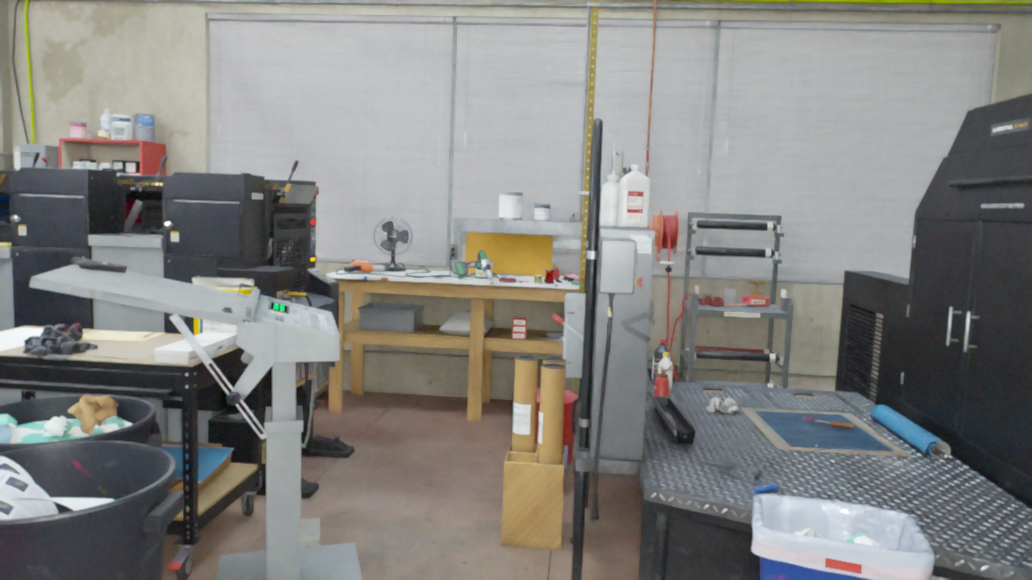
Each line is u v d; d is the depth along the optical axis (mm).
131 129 5408
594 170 2730
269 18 5384
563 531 3279
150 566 1904
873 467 2704
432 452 4261
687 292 5204
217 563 2879
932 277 3142
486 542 3144
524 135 5317
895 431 3091
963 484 2562
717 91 5163
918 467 2722
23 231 3412
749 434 3056
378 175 5444
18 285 3440
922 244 3249
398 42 5338
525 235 5307
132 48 5488
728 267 5276
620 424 2676
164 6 5436
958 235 2941
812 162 5153
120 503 1748
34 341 2846
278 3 5343
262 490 3547
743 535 2562
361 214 5479
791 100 5123
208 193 3314
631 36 5180
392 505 3493
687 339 5321
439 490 3698
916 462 2778
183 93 5486
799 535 1761
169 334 3263
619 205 2877
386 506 3479
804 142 5149
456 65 5315
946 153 5068
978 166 2815
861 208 5152
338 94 5408
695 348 5006
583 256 4614
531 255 5279
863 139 5106
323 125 5440
